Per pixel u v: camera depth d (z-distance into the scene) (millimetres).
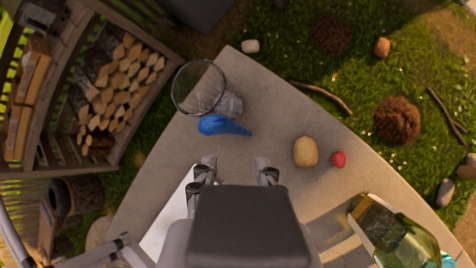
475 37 674
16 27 543
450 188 779
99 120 1156
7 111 696
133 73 1174
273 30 1216
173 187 402
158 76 1355
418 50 893
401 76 954
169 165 406
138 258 307
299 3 1161
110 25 984
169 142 408
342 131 310
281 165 339
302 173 328
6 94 751
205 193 65
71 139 1343
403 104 913
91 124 1112
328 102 1104
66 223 1565
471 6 645
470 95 753
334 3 1088
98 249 251
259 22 1247
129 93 1264
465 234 711
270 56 1218
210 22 1252
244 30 1246
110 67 986
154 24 1490
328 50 1099
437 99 849
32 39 589
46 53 626
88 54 995
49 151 1054
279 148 341
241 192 67
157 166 416
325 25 1072
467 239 696
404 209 266
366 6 1016
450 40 795
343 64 1077
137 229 433
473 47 707
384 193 281
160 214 396
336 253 300
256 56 1245
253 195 65
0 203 148
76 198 1332
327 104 1105
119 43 948
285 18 1193
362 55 1038
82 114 1007
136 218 433
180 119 402
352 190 300
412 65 924
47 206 1379
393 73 972
